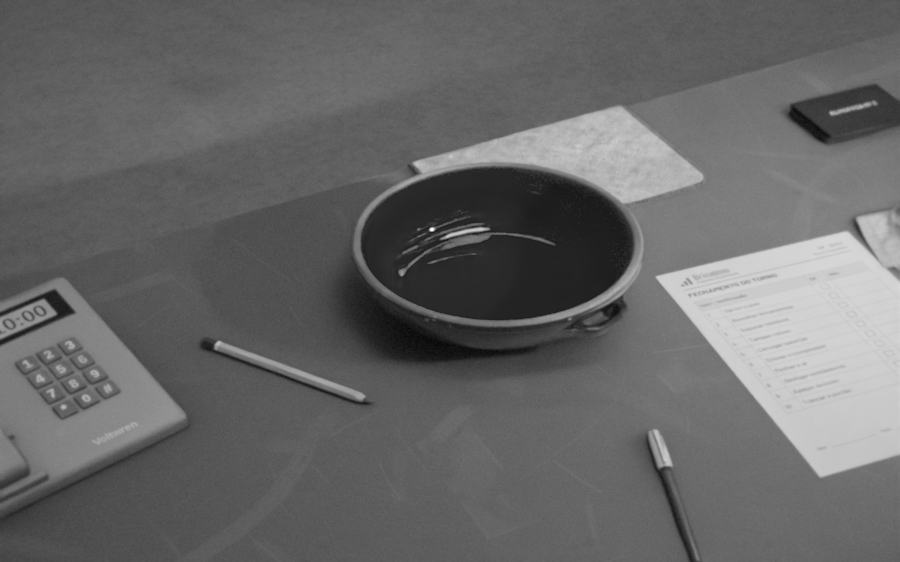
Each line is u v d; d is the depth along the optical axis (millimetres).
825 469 1067
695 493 1051
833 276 1251
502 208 1289
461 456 1085
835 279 1248
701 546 1010
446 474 1070
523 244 1274
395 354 1178
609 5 3021
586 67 2816
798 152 1408
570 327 1118
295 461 1083
